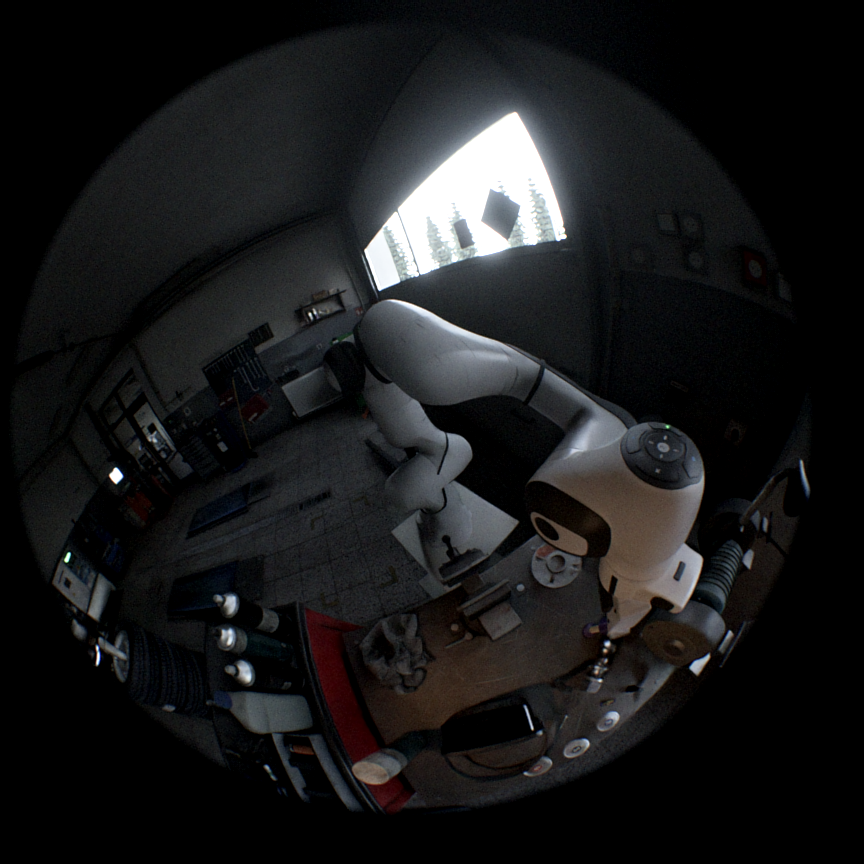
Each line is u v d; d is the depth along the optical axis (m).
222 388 3.156
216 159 0.495
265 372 3.392
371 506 1.938
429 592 1.166
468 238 1.084
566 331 0.866
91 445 1.744
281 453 3.258
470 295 1.386
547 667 0.239
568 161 0.338
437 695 0.256
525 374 0.255
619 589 0.118
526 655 0.289
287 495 2.369
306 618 0.417
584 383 0.861
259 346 3.198
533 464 1.622
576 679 0.175
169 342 2.396
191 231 1.179
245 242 2.071
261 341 3.162
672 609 0.060
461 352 0.241
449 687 0.271
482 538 0.689
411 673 0.312
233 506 2.398
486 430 2.153
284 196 1.652
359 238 2.625
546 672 0.229
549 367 0.250
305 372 3.696
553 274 0.758
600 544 0.125
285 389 3.549
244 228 1.890
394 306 0.288
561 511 0.154
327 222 2.716
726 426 0.262
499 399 1.703
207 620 0.351
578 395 0.225
